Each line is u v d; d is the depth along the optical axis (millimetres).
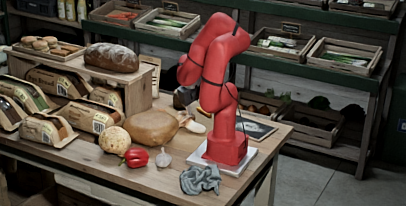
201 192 1819
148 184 1853
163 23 3970
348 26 3486
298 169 3550
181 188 1837
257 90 4397
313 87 4152
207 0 3905
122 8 4242
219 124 1936
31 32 5061
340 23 3501
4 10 4803
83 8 4518
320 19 3554
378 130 3644
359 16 3415
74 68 2305
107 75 2233
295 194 3286
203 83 1796
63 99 2460
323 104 3975
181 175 1872
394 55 3726
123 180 1889
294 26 3567
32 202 2575
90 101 2210
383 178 3491
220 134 1949
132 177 1889
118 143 1966
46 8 4699
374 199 3272
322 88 4120
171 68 4535
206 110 1834
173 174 1916
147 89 2346
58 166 2106
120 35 3960
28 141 2098
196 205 1765
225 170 1920
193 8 4422
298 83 4201
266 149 2103
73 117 2160
